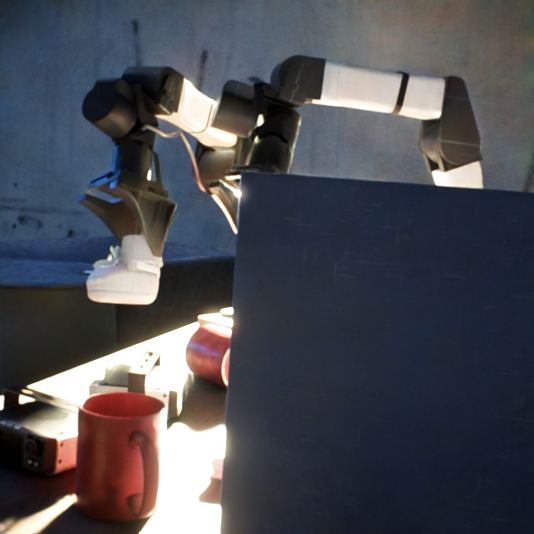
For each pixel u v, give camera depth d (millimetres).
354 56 3165
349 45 3168
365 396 587
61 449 794
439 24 3044
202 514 741
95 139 3592
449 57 3043
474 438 562
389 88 1136
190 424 996
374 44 3134
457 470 569
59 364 2015
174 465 857
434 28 3051
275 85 1131
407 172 3139
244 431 624
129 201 1082
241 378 620
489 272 548
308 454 607
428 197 558
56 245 3033
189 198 3463
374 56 3139
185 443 927
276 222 598
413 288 568
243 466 627
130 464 707
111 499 708
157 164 1138
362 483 594
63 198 3677
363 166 3196
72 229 3676
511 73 2973
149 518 724
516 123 2984
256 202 602
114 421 699
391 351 577
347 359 589
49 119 3663
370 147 3179
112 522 710
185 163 3454
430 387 570
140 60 3480
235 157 1342
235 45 3327
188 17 3386
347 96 1125
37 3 3628
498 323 549
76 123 3617
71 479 798
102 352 2123
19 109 3713
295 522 616
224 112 1095
